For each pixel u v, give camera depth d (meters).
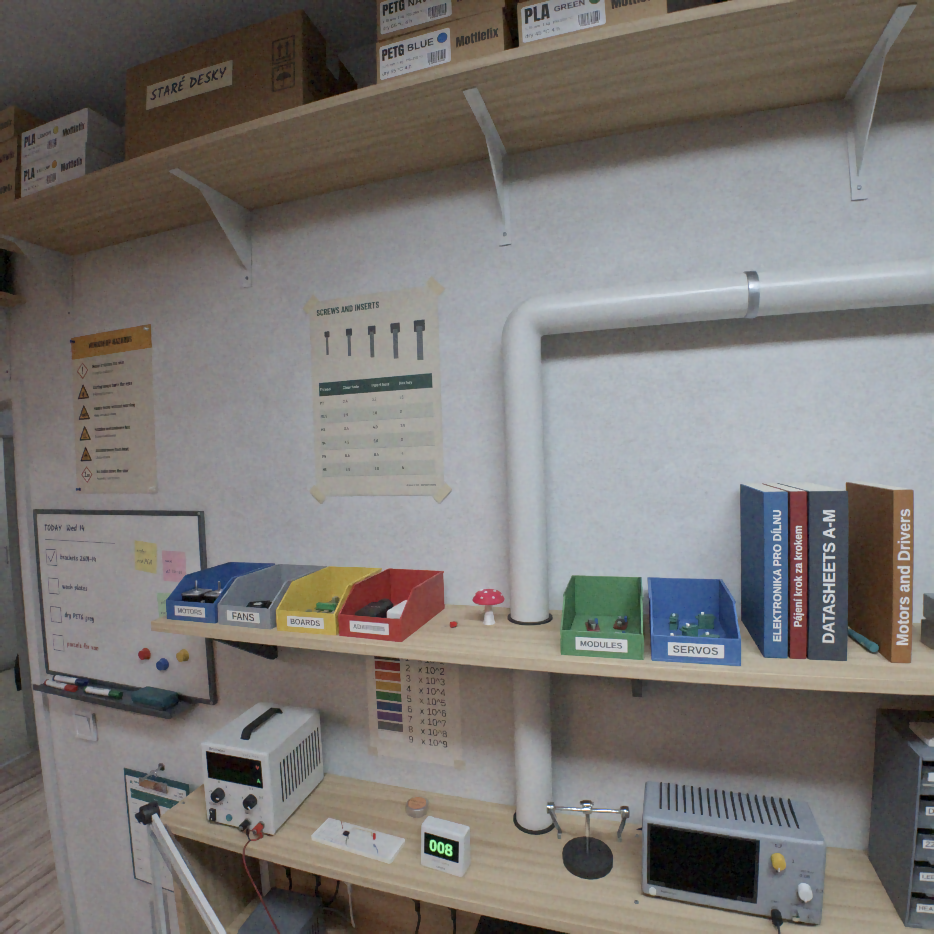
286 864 0.881
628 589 0.923
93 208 1.107
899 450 0.818
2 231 1.175
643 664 0.725
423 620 0.933
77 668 1.392
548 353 0.985
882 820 0.759
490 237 1.011
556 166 0.968
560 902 0.770
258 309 1.177
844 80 0.772
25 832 2.419
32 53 1.009
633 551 0.952
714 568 0.911
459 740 1.064
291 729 1.009
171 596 1.012
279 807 0.946
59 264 1.332
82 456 1.364
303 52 0.859
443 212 1.038
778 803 0.780
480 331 1.023
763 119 0.859
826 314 0.844
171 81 0.931
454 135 0.923
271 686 1.203
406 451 1.078
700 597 0.887
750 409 0.885
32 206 1.072
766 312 0.808
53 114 1.211
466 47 0.762
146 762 1.339
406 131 0.905
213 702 1.243
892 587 0.672
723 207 0.885
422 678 1.084
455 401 1.044
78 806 1.435
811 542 0.700
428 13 0.777
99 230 1.218
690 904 0.749
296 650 1.178
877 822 0.776
